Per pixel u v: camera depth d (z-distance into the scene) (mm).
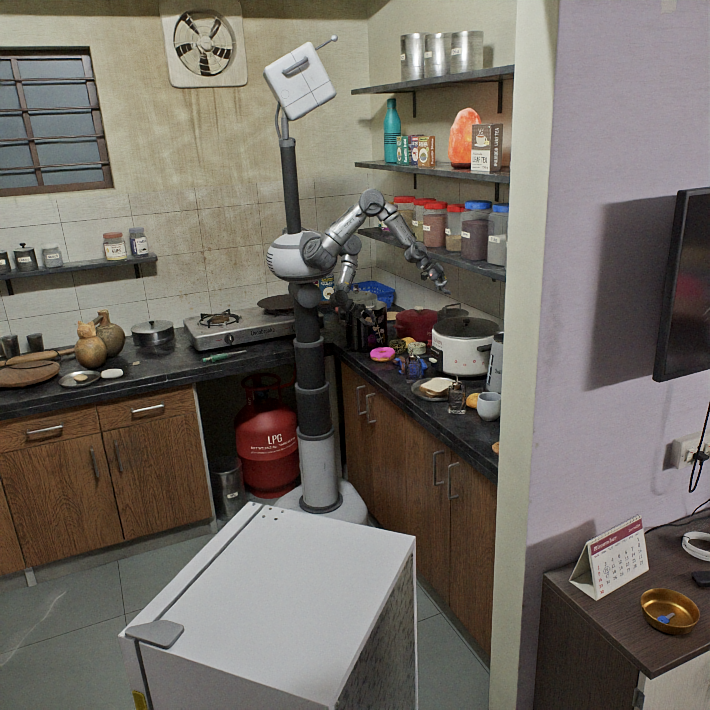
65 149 2796
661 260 1491
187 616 1244
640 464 1702
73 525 2594
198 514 2816
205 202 2981
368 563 1366
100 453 2545
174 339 2936
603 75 1260
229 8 2746
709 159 1452
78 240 2808
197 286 3090
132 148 2781
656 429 1683
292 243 2169
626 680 1429
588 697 1573
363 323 2599
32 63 2649
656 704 1431
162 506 2732
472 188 2490
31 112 2701
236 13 2764
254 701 1111
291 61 1961
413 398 2195
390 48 2872
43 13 2499
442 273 2133
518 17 1277
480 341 2251
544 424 1503
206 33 2773
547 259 1349
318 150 3125
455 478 2030
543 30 1220
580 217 1350
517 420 1544
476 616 2076
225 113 2893
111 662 2225
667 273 1356
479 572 2000
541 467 1546
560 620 1621
